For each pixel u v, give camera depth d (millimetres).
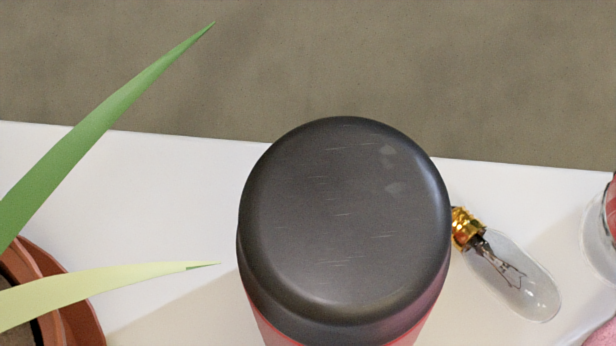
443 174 763
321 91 1536
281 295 513
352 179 518
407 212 516
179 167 765
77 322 740
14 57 1547
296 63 1542
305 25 1549
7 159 767
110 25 1552
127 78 1541
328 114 1531
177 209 761
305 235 515
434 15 1550
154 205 762
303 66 1541
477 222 742
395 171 519
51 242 759
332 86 1536
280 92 1536
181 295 753
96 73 1542
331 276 512
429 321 749
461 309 750
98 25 1552
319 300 511
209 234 758
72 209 762
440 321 749
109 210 761
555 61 1539
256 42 1546
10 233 596
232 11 1553
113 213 761
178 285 754
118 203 762
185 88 1538
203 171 765
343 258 513
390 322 526
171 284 754
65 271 735
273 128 1529
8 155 768
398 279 512
